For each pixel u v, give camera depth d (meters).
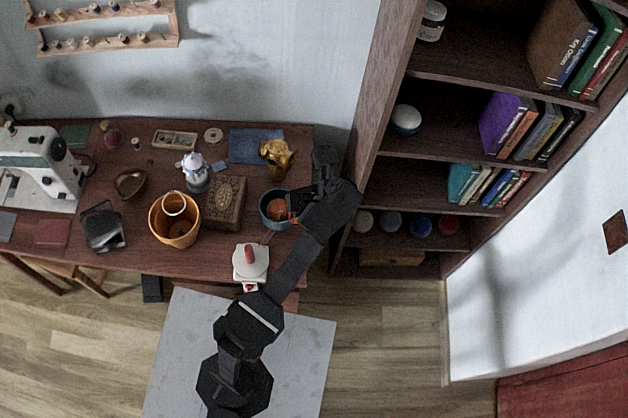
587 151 0.896
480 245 1.496
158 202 1.070
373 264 1.860
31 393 1.468
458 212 1.285
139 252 1.122
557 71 0.733
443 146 1.035
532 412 1.344
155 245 1.138
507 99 0.905
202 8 0.964
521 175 1.115
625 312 0.692
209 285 1.252
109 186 1.213
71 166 1.119
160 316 1.755
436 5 0.749
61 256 1.086
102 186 1.211
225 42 1.075
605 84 0.764
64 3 0.886
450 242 1.584
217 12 0.979
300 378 1.057
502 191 1.196
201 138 1.324
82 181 1.195
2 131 0.963
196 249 1.144
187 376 1.028
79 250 1.103
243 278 1.089
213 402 0.994
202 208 1.206
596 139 0.855
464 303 1.647
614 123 0.778
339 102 1.296
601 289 0.796
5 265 1.756
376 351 1.767
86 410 1.488
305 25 1.022
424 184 1.320
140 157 1.273
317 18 0.999
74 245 1.108
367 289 1.904
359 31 1.034
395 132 1.036
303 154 1.323
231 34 1.049
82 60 1.095
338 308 1.851
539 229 1.127
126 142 1.296
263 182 1.264
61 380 1.534
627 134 0.730
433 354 1.773
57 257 1.083
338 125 1.401
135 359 1.645
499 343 1.292
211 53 1.111
